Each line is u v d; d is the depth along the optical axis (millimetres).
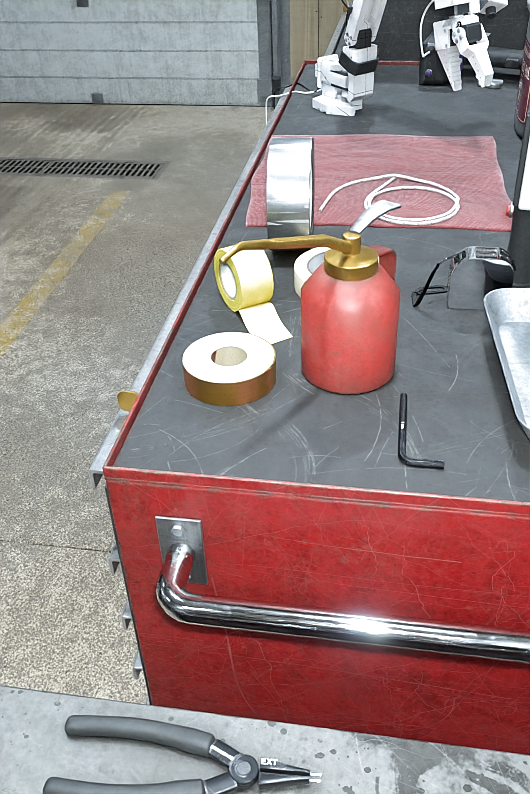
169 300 2877
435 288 892
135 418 723
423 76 1530
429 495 615
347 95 1401
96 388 2447
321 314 693
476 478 638
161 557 708
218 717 557
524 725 769
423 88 1525
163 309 2826
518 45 1701
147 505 671
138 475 652
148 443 688
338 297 685
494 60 1531
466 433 684
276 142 909
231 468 658
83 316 2805
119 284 2988
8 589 1817
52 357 2597
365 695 782
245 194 1130
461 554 646
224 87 4703
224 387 714
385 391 738
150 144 4256
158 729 537
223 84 4694
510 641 597
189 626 762
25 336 2708
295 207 892
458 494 624
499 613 680
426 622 612
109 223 3442
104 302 2881
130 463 667
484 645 599
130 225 3418
